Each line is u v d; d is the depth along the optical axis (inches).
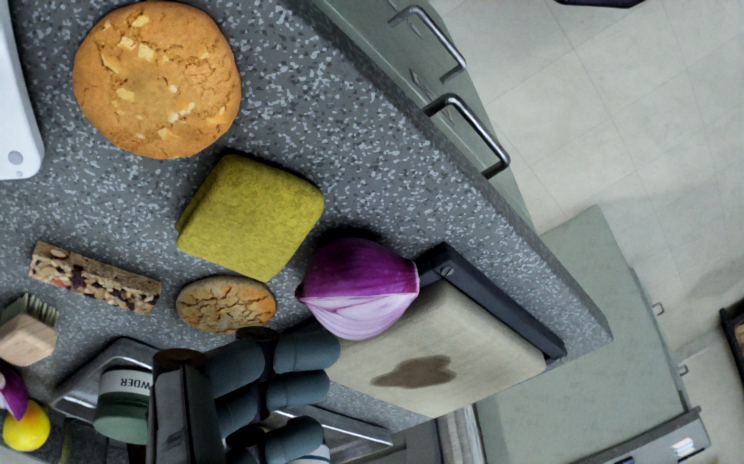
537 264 16.37
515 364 18.90
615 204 69.78
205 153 11.75
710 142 61.62
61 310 16.04
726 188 69.52
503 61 50.98
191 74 9.22
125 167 11.77
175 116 9.89
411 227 14.39
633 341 56.76
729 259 86.21
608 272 63.39
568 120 57.52
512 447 60.77
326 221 13.89
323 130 11.60
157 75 9.15
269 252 12.87
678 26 47.69
